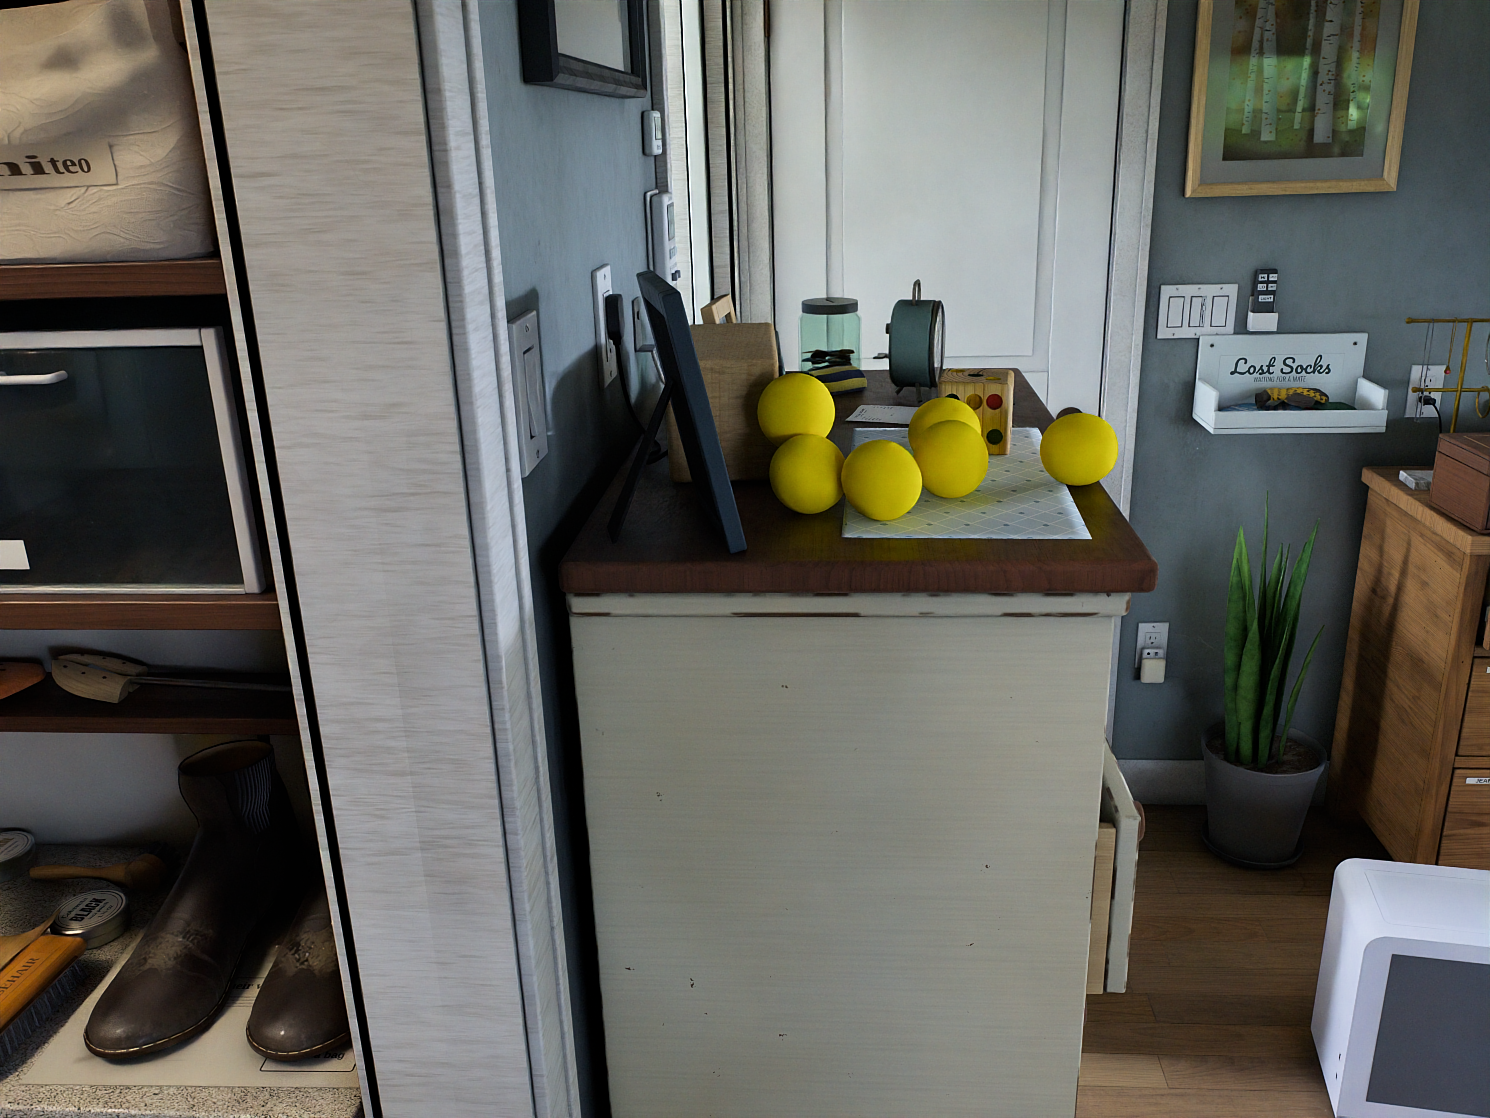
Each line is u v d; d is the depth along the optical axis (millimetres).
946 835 999
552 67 926
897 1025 1065
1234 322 2640
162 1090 1023
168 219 788
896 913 1027
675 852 1023
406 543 796
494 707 837
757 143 2578
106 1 811
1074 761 969
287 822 1251
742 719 978
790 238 2652
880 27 2502
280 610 825
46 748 1349
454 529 790
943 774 981
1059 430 1053
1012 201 2595
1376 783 2674
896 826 1000
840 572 907
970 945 1033
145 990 1080
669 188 1594
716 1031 1081
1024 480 1093
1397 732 2572
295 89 707
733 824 1010
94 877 1303
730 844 1017
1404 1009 1945
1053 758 969
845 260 2660
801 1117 1106
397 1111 955
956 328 2691
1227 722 2718
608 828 1020
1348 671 2823
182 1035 1068
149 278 792
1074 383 2710
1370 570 2703
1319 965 2431
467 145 749
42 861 1356
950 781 983
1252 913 2596
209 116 721
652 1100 1112
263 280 746
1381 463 2717
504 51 879
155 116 768
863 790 991
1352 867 2090
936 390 1467
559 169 1049
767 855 1018
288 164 722
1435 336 2619
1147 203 2556
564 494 1065
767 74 2543
